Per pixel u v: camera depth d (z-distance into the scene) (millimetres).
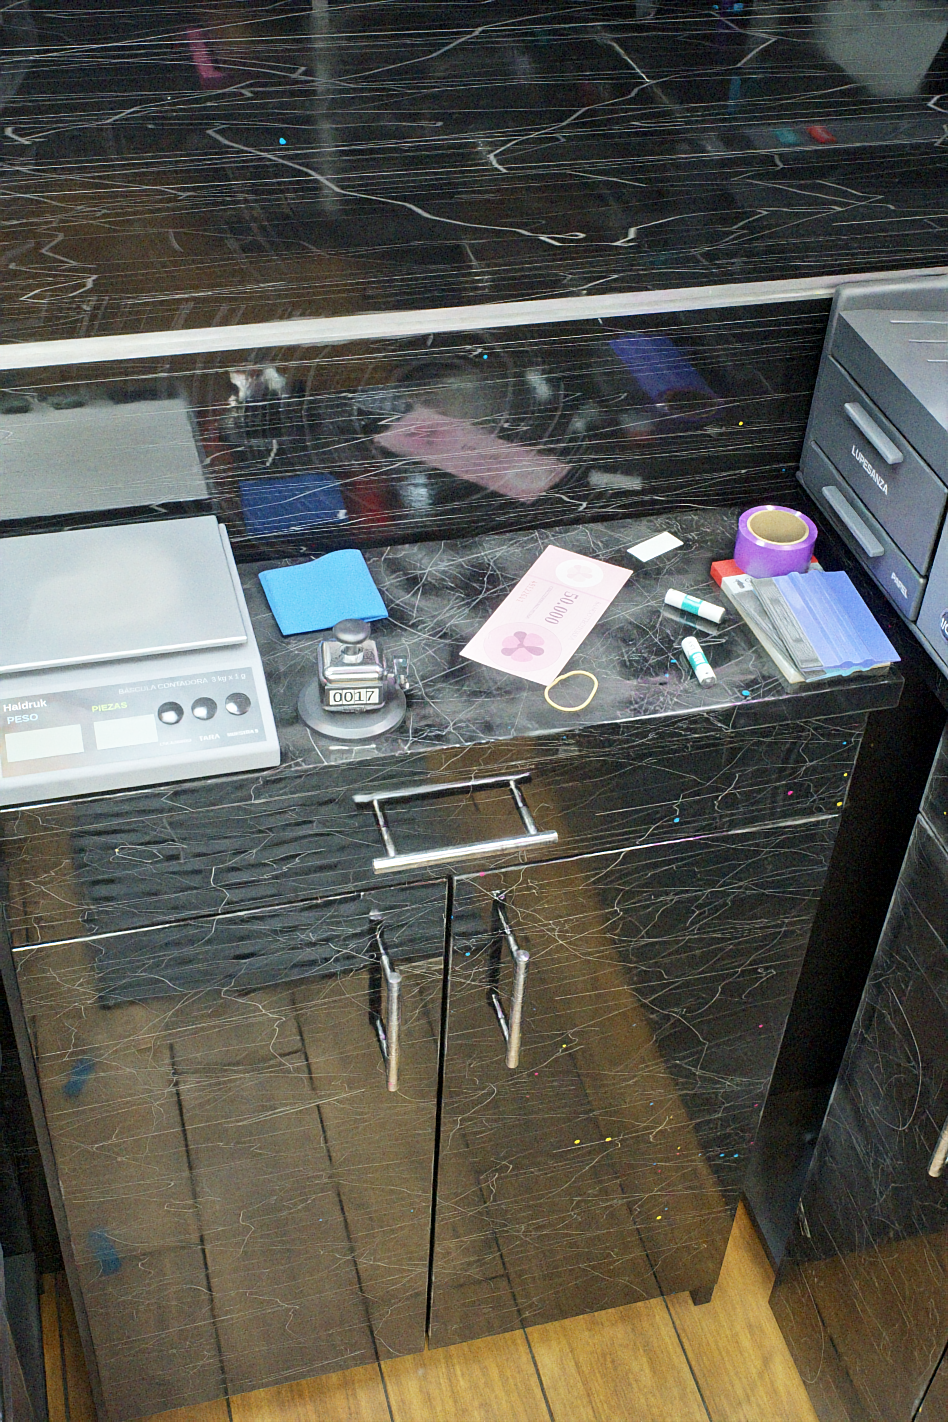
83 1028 1140
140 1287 1365
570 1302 1575
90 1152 1231
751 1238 1752
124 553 1096
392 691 1063
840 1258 1428
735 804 1169
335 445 1138
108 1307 1372
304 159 1001
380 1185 1361
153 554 1096
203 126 972
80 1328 1416
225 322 1057
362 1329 1505
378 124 999
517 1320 1570
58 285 1012
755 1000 1332
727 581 1170
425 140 1014
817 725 1138
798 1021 1708
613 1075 1347
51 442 1079
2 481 1088
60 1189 1252
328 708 1036
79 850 1032
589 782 1114
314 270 1050
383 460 1156
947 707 1091
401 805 1081
